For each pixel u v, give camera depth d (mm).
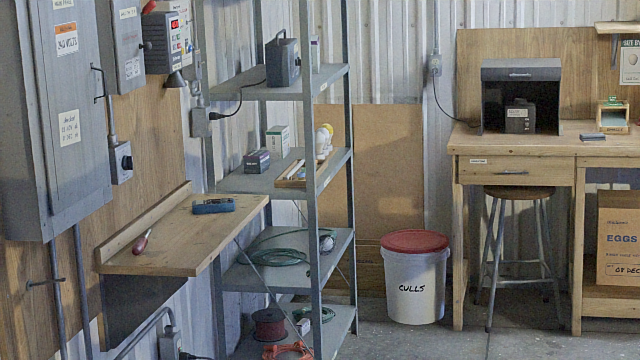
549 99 4460
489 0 4578
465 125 4545
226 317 3877
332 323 4175
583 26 4517
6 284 2190
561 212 4743
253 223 4245
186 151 3414
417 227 4826
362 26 4734
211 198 3240
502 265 4881
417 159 4740
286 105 4776
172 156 3180
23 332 2266
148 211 2952
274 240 4147
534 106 4273
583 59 4521
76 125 2280
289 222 4872
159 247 2754
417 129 4703
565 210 4728
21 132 2107
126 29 2563
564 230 4754
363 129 4779
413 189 4783
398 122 4721
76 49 2274
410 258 4388
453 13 4624
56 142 2186
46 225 2171
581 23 4516
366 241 4862
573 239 4265
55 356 2471
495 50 4595
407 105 4688
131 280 2651
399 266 4423
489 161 4154
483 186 4800
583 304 4255
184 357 3157
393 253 4423
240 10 4011
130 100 2843
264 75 3846
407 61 4727
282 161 3981
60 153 2206
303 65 3382
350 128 4140
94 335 2697
